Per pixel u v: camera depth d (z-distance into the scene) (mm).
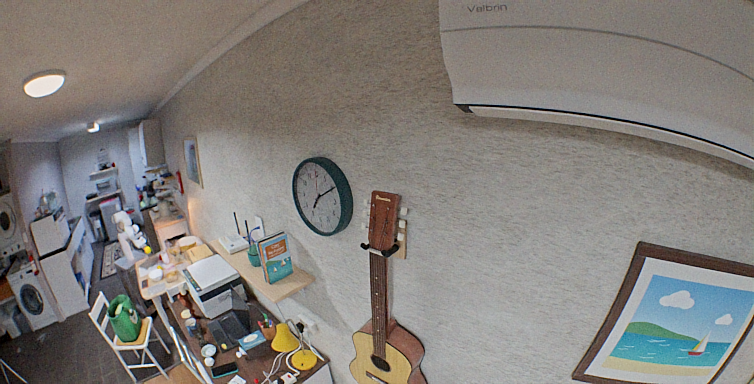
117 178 3750
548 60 266
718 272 204
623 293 375
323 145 828
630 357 366
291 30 798
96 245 3177
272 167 1050
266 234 1240
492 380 652
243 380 975
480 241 591
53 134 1692
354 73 687
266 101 976
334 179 771
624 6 168
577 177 429
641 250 343
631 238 372
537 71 289
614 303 402
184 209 2657
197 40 967
